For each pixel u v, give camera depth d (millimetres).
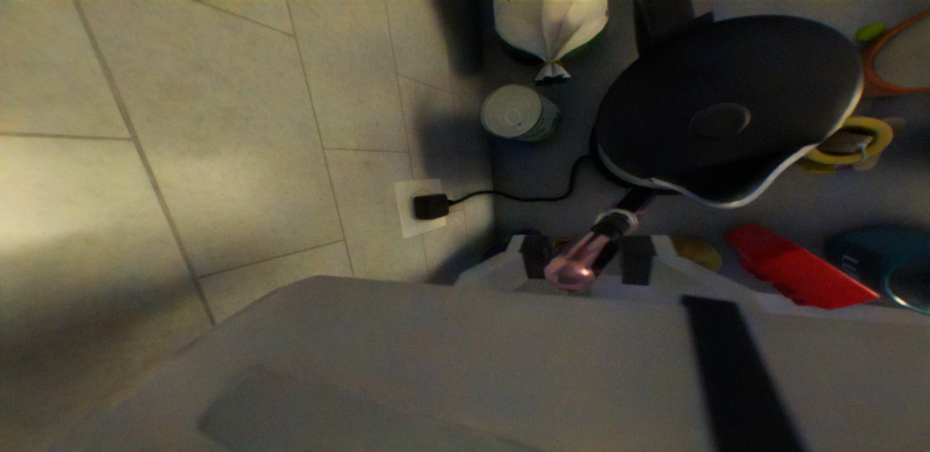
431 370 57
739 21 148
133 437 52
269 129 191
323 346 69
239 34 174
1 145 112
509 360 55
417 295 80
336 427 52
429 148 336
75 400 131
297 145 207
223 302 176
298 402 59
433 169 345
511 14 284
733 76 152
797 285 233
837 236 299
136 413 57
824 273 221
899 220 278
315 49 214
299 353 69
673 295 85
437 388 53
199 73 159
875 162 265
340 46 231
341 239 243
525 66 404
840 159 262
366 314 77
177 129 153
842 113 141
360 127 252
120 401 58
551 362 53
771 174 164
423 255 340
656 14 173
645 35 256
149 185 146
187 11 154
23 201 116
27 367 120
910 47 203
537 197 454
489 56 425
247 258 185
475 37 408
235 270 180
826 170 277
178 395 61
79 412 132
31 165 117
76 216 128
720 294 67
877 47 216
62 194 124
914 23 204
